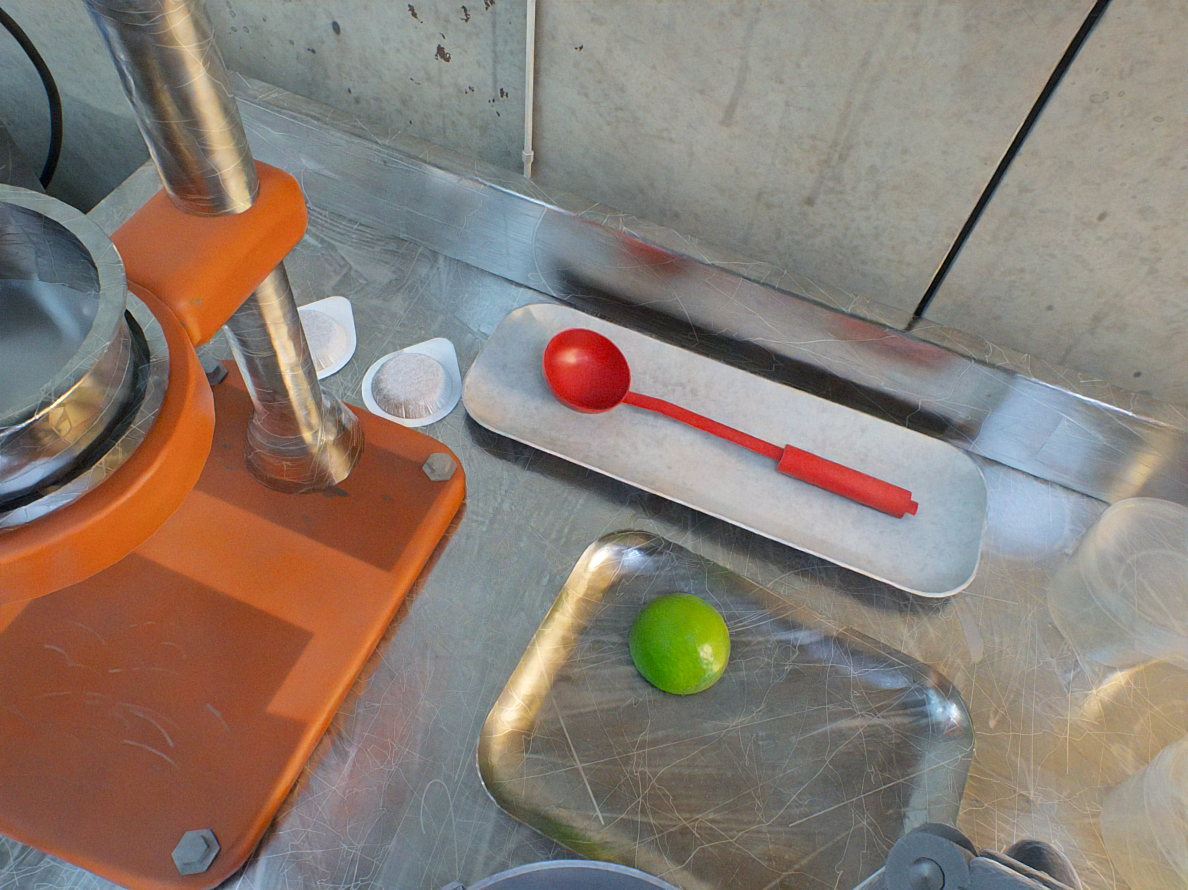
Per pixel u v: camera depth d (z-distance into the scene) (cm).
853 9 38.3
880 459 49.7
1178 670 44.7
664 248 47.9
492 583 43.8
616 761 39.4
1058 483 50.0
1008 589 46.3
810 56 40.7
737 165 46.7
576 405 47.1
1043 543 48.0
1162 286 42.7
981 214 43.6
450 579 43.7
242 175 30.2
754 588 43.5
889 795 39.7
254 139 54.0
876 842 38.6
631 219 48.8
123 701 37.7
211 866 34.7
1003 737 41.9
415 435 46.3
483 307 53.6
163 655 38.9
